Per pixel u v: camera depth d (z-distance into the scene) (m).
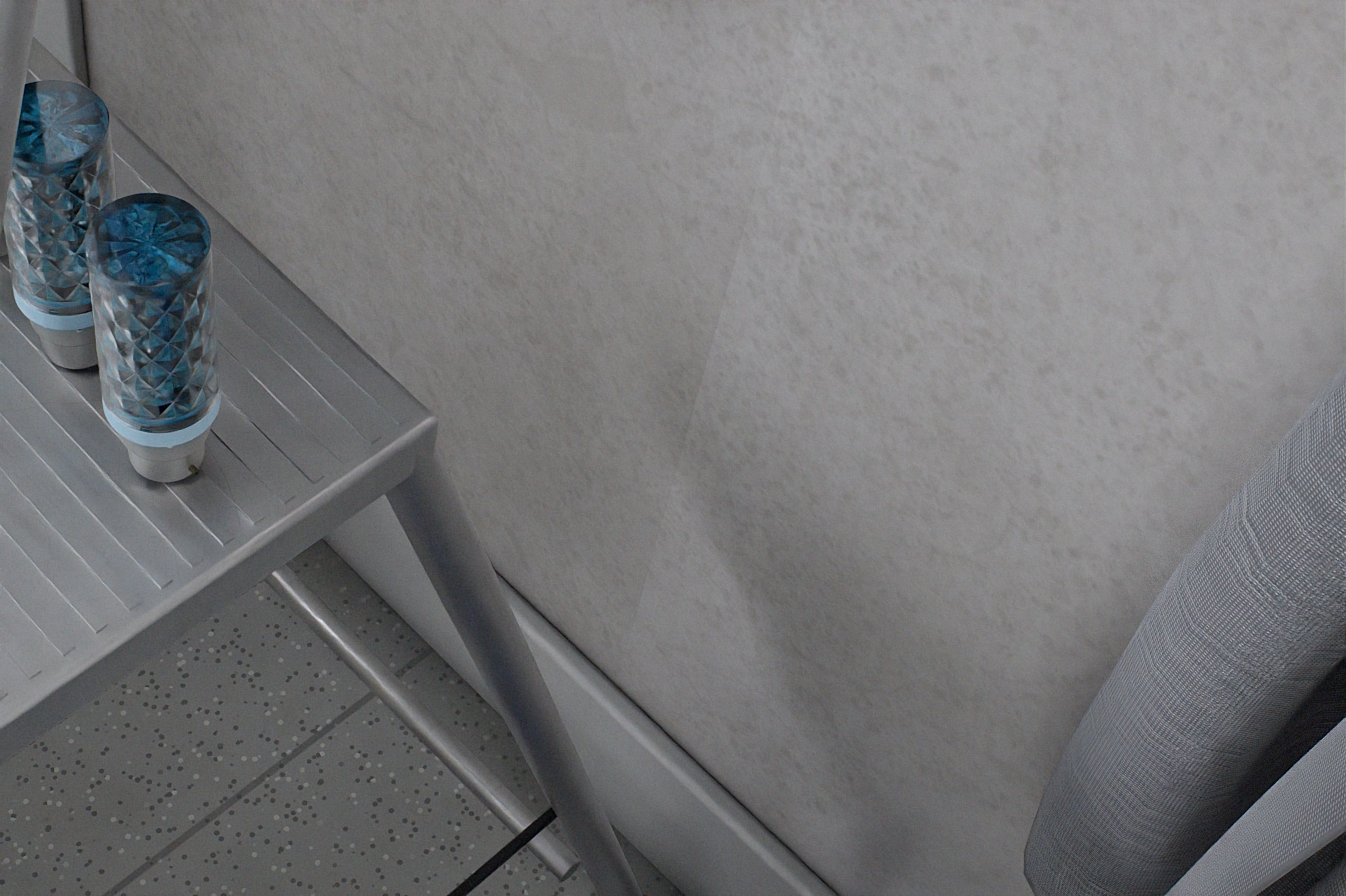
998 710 0.826
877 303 0.738
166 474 0.535
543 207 0.870
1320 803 0.532
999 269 0.680
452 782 1.153
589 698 1.075
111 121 0.620
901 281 0.721
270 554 0.544
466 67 0.853
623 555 0.991
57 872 1.077
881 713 0.895
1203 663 0.597
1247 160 0.575
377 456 0.559
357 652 1.051
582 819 0.890
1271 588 0.547
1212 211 0.596
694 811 1.057
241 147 1.056
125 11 1.070
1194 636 0.593
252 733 1.150
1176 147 0.592
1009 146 0.644
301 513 0.544
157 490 0.540
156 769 1.125
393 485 0.576
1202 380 0.638
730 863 1.060
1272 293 0.596
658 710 1.058
